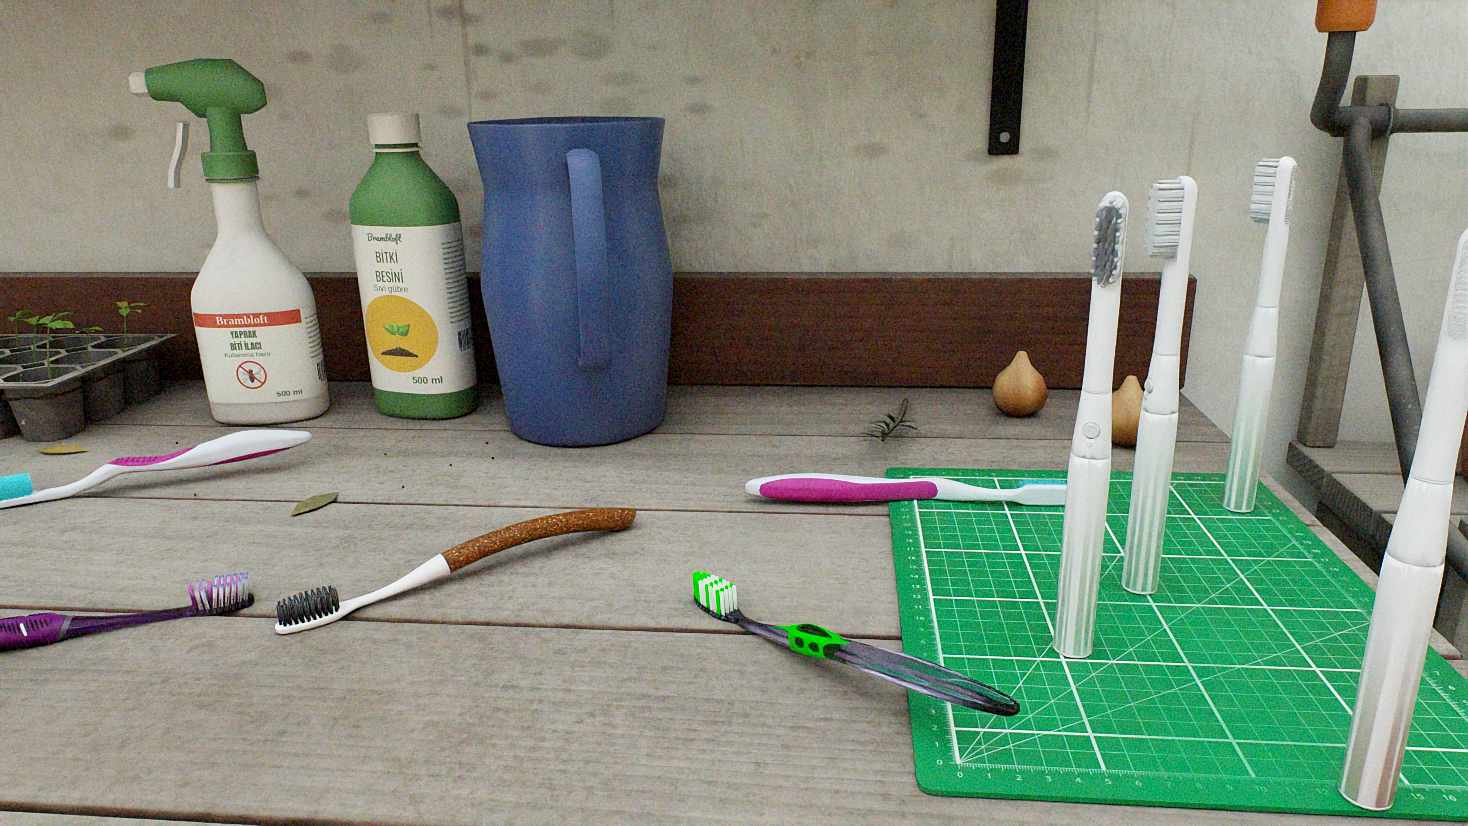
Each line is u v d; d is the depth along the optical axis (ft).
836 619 1.492
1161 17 2.341
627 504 1.912
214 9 2.544
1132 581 1.527
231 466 2.142
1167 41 2.355
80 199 2.736
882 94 2.453
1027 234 2.521
